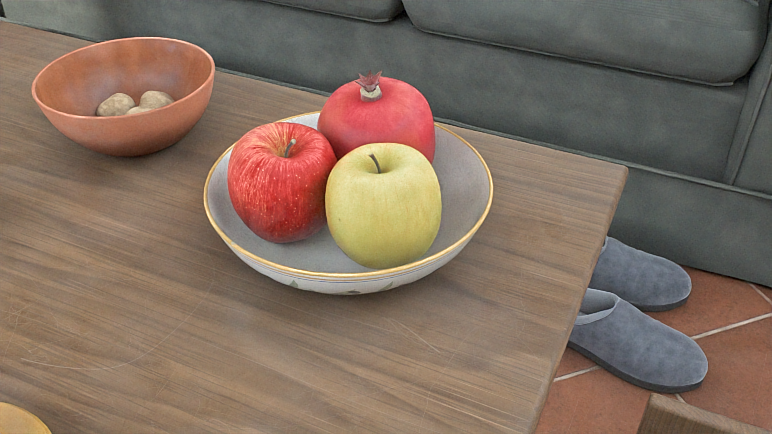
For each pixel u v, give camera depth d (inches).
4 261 20.68
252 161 18.24
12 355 17.93
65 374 17.46
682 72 40.17
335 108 19.99
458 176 21.71
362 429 16.21
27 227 21.90
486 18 42.91
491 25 43.12
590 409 38.25
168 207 22.67
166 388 17.12
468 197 20.98
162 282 19.99
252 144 18.51
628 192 45.08
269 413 16.56
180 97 26.87
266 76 54.57
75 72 26.01
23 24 60.39
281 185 18.12
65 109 25.31
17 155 25.01
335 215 17.86
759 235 42.97
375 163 18.04
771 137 39.69
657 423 24.34
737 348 41.58
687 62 39.53
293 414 16.53
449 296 19.54
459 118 49.31
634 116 43.86
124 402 16.80
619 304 39.79
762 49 38.78
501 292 19.66
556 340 18.29
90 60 26.36
